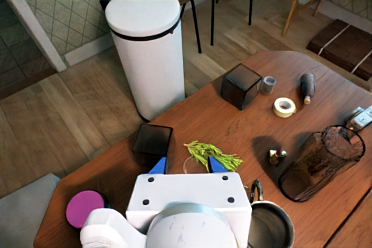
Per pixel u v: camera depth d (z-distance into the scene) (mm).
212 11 1746
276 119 633
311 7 2209
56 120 1568
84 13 1655
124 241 151
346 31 1923
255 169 556
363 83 1707
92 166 567
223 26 2094
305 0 2216
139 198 195
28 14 1428
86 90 1707
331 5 2066
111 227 147
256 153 579
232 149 586
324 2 2096
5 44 2004
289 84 700
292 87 694
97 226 145
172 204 188
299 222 491
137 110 1592
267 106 657
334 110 646
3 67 1850
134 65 1123
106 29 1843
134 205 188
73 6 1578
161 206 186
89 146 1458
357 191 524
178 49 1153
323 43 1845
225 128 620
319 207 507
